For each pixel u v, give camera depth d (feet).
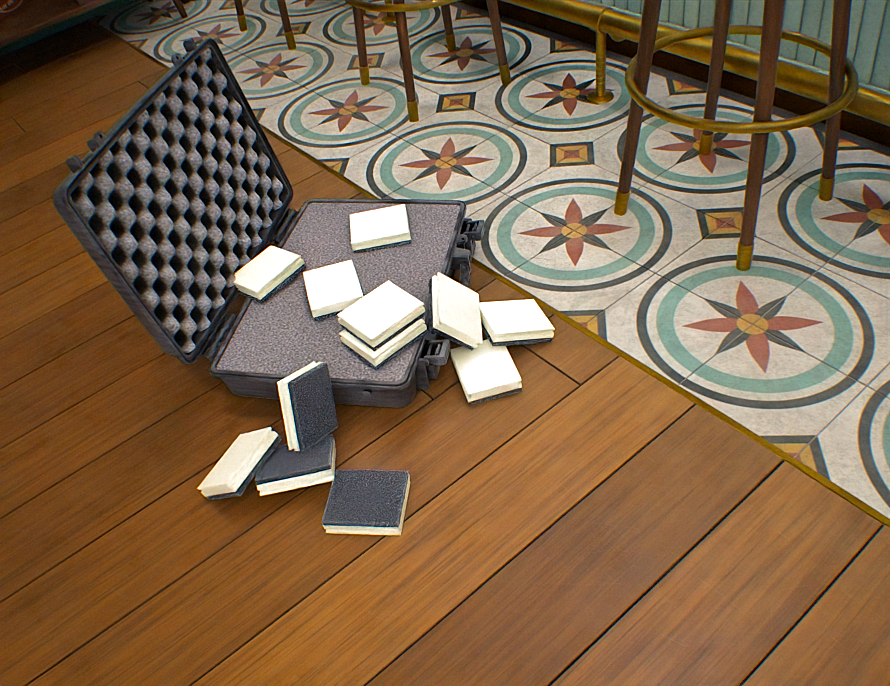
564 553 3.405
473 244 4.916
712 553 3.323
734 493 3.511
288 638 3.289
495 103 6.395
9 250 5.759
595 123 5.966
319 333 4.284
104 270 3.811
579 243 4.942
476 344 4.187
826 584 3.157
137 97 7.394
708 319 4.313
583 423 3.903
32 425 4.402
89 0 8.009
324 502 3.764
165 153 4.148
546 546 3.440
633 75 4.519
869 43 4.883
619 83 6.365
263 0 8.839
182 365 4.597
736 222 4.887
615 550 3.385
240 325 4.420
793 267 4.526
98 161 3.693
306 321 4.371
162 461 4.084
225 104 4.654
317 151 6.208
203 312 4.350
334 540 3.605
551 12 6.064
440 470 3.810
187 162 4.352
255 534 3.685
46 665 3.330
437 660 3.140
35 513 3.942
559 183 5.451
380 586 3.406
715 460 3.649
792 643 3.001
